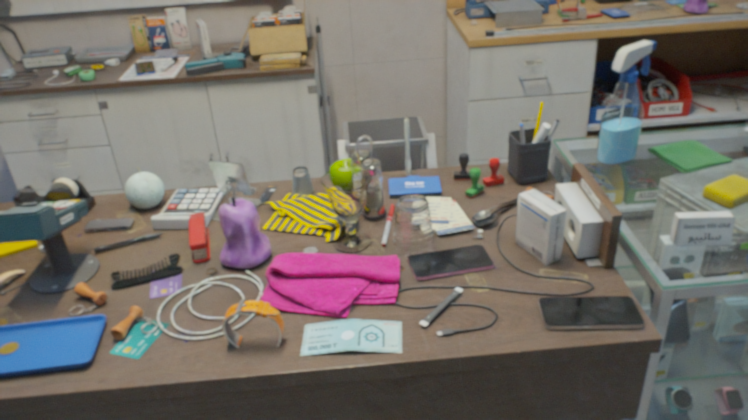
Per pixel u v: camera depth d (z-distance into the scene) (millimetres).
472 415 1056
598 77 2873
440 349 973
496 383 1022
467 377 1011
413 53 2890
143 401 986
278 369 954
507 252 1183
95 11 2698
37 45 2751
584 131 2591
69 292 1147
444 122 3073
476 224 1257
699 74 3031
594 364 1017
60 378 962
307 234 1272
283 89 2487
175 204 1370
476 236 1234
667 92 2655
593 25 2420
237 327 1036
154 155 2588
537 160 1371
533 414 1066
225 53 2486
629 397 1062
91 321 1062
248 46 2728
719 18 2428
